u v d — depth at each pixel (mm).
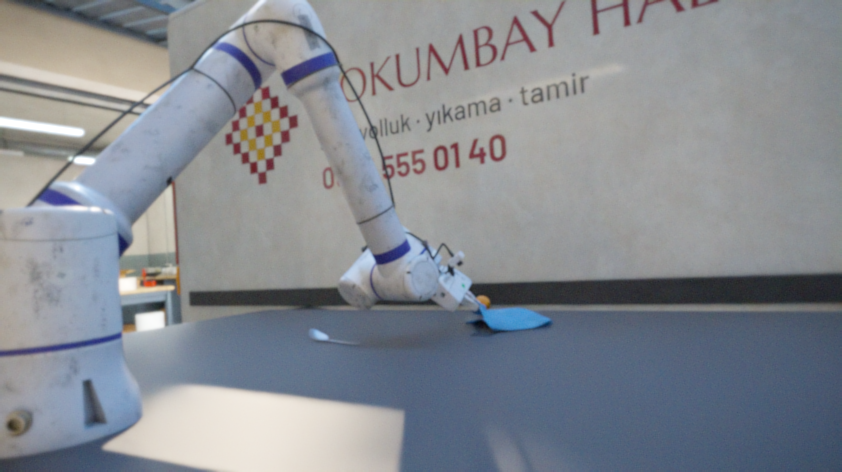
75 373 645
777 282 1473
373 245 1122
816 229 1435
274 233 2574
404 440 564
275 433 616
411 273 1107
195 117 977
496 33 1933
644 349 930
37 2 4001
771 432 516
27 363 623
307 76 1002
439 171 2070
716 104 1558
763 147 1497
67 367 641
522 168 1885
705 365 790
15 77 4149
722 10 1547
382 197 1102
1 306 622
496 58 1934
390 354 1047
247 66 1053
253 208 2653
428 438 565
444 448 533
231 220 2746
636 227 1682
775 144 1482
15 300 623
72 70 4211
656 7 1643
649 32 1654
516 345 1049
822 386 649
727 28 1541
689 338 998
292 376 911
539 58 1847
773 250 1487
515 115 1897
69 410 628
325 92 1029
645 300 1659
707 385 687
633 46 1680
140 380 966
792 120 1460
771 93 1486
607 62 1724
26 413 606
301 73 1003
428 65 2090
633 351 920
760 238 1504
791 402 599
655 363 824
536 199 1859
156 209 10425
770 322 1106
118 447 606
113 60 4491
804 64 1445
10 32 3873
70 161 816
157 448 593
